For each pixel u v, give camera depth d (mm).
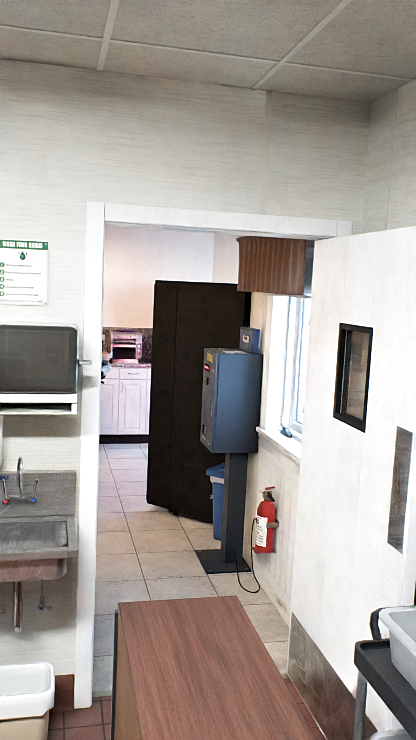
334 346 2647
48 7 1941
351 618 2455
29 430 2614
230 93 2623
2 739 2403
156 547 4539
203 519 5011
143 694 1460
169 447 5128
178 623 1773
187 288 4927
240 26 2015
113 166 2558
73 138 2512
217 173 2652
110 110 2529
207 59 2322
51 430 2634
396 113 2553
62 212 2537
